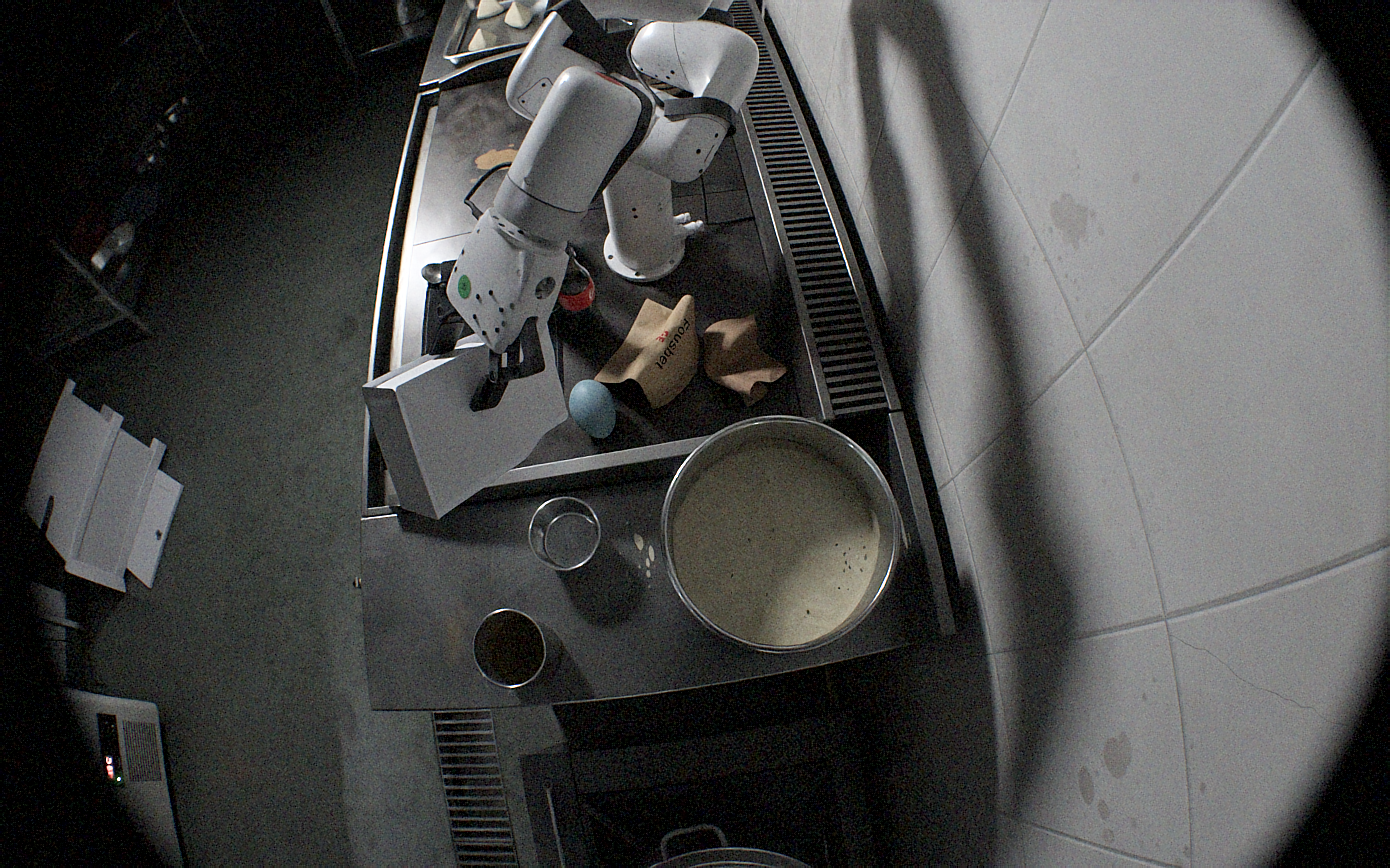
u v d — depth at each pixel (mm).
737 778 1062
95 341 1905
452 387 543
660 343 815
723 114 658
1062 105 365
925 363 720
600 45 485
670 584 775
